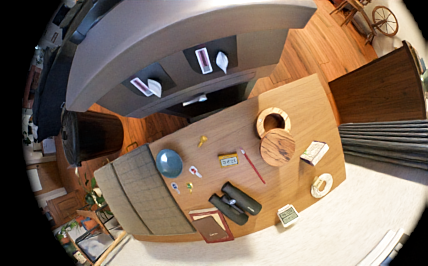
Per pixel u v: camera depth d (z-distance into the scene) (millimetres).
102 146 644
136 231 386
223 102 659
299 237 275
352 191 311
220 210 357
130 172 397
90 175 906
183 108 518
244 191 399
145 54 105
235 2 80
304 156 378
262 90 933
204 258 301
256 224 394
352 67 945
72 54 430
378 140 308
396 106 304
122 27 79
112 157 916
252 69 250
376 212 140
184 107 508
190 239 420
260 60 227
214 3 79
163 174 369
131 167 398
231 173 401
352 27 970
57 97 521
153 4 79
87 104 114
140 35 79
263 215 396
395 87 277
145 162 399
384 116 430
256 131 355
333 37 955
